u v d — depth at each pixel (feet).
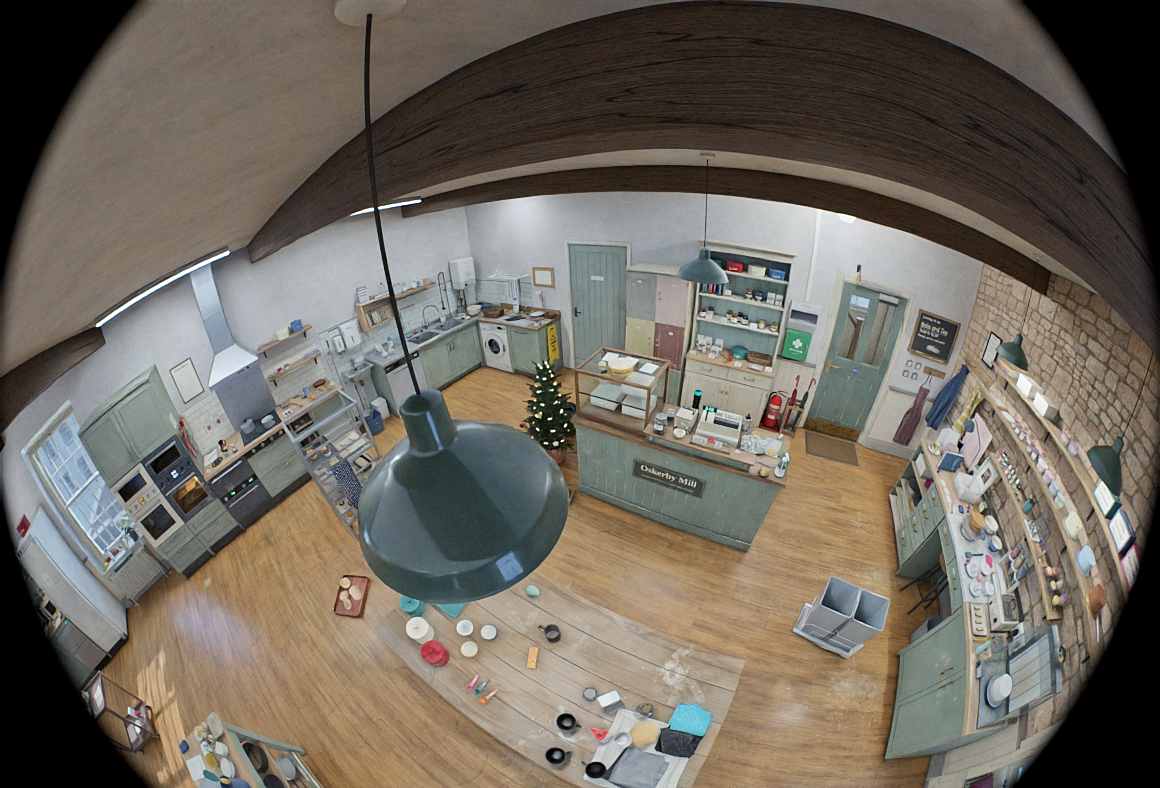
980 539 3.477
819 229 9.087
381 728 4.038
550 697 3.696
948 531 4.454
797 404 11.897
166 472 5.102
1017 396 3.832
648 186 8.080
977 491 4.551
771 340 11.839
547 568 8.411
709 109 1.089
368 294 13.489
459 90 1.581
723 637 6.237
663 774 2.437
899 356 9.130
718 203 10.725
